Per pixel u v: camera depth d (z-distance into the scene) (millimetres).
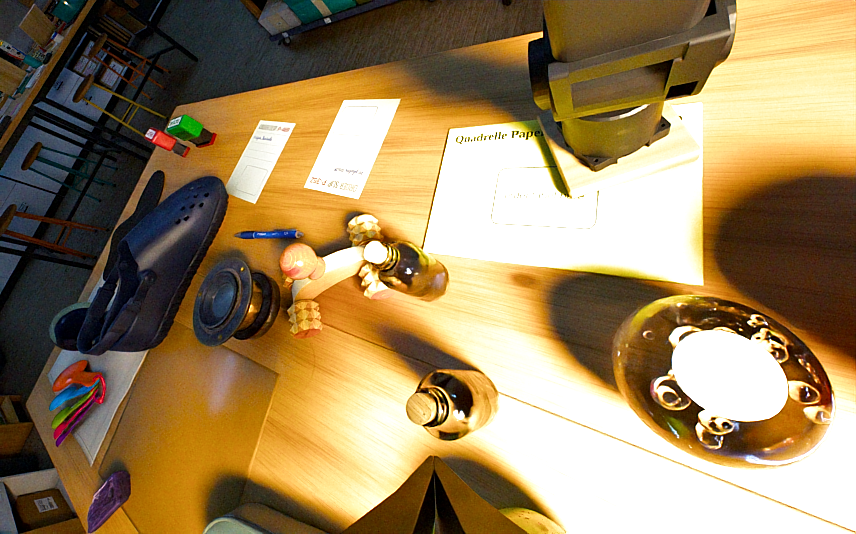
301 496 304
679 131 239
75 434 531
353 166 423
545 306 258
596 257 249
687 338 155
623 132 220
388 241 355
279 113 564
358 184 407
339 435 306
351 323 342
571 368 236
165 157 750
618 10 120
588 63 145
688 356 153
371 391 305
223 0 3867
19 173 3971
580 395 228
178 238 482
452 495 110
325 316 362
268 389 367
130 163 3517
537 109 321
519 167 306
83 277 3073
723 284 211
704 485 186
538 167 297
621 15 122
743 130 234
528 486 225
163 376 470
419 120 394
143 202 707
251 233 467
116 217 3181
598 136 227
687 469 191
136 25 4970
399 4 2052
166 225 477
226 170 587
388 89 442
